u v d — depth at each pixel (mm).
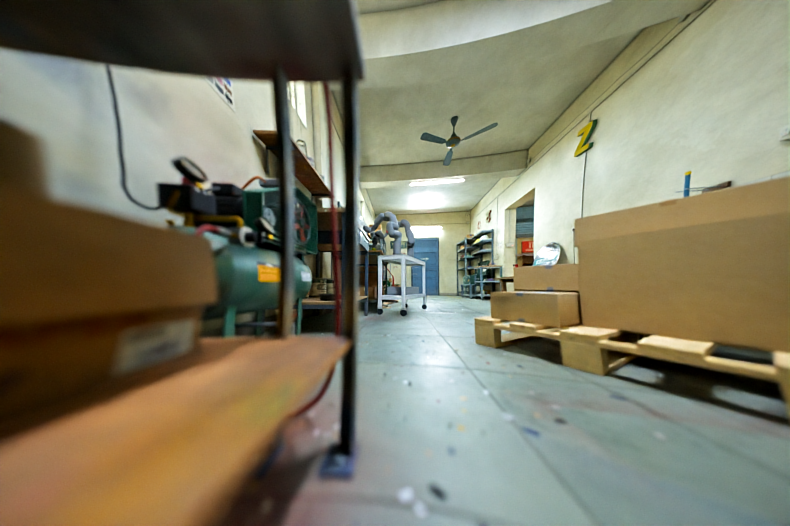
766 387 1046
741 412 813
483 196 6951
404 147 4526
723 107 2363
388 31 2608
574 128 3759
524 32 2518
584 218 1400
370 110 3690
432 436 521
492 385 784
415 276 8216
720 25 2499
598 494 442
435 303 4298
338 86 2912
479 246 7021
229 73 548
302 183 2239
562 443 546
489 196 6546
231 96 1473
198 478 158
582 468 488
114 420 236
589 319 1205
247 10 444
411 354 1070
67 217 282
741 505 481
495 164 4882
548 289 1512
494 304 1305
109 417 243
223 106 1408
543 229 4199
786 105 2102
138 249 328
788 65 2134
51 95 837
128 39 522
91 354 305
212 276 422
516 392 750
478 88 3429
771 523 461
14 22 540
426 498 393
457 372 873
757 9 2332
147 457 183
